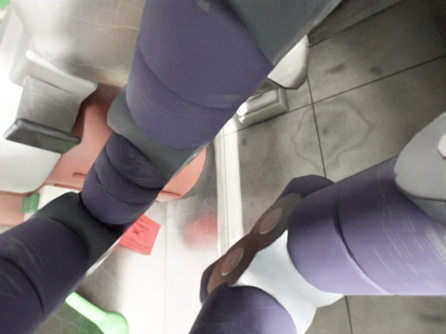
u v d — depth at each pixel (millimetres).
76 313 387
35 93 145
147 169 55
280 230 54
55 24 69
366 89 393
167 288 524
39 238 52
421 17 366
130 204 62
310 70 463
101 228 66
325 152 412
